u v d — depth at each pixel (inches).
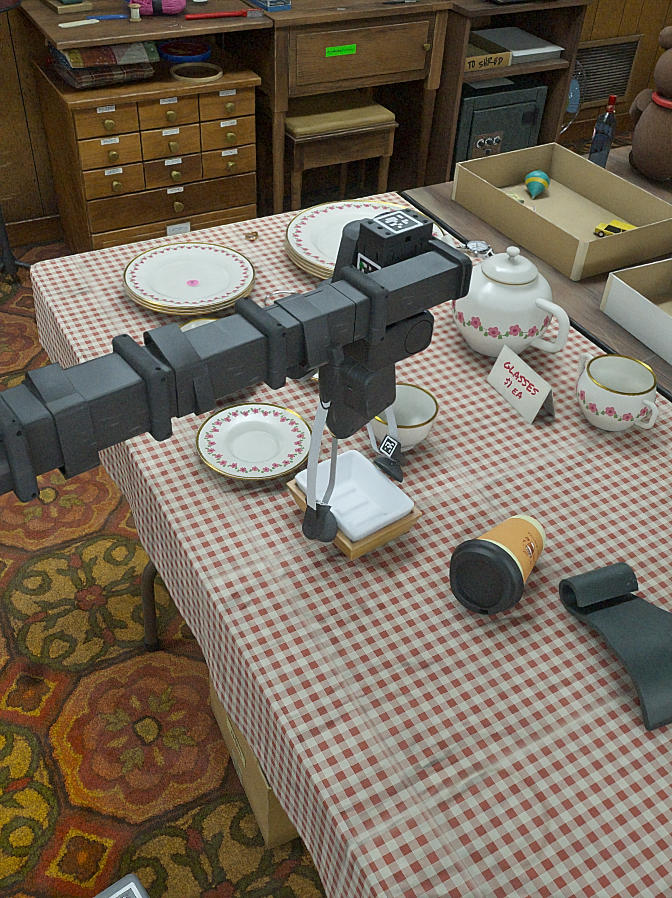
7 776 59.77
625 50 146.47
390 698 32.27
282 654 33.51
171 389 22.23
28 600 71.20
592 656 34.14
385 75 106.41
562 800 29.58
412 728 31.37
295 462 40.81
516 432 44.42
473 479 41.58
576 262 55.68
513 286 46.65
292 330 23.91
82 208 101.06
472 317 47.35
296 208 110.51
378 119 108.16
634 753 31.04
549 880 27.54
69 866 55.44
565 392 47.22
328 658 33.47
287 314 24.33
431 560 37.54
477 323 47.27
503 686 32.90
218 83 97.48
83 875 55.07
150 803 58.81
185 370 22.09
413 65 107.35
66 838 56.77
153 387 21.40
